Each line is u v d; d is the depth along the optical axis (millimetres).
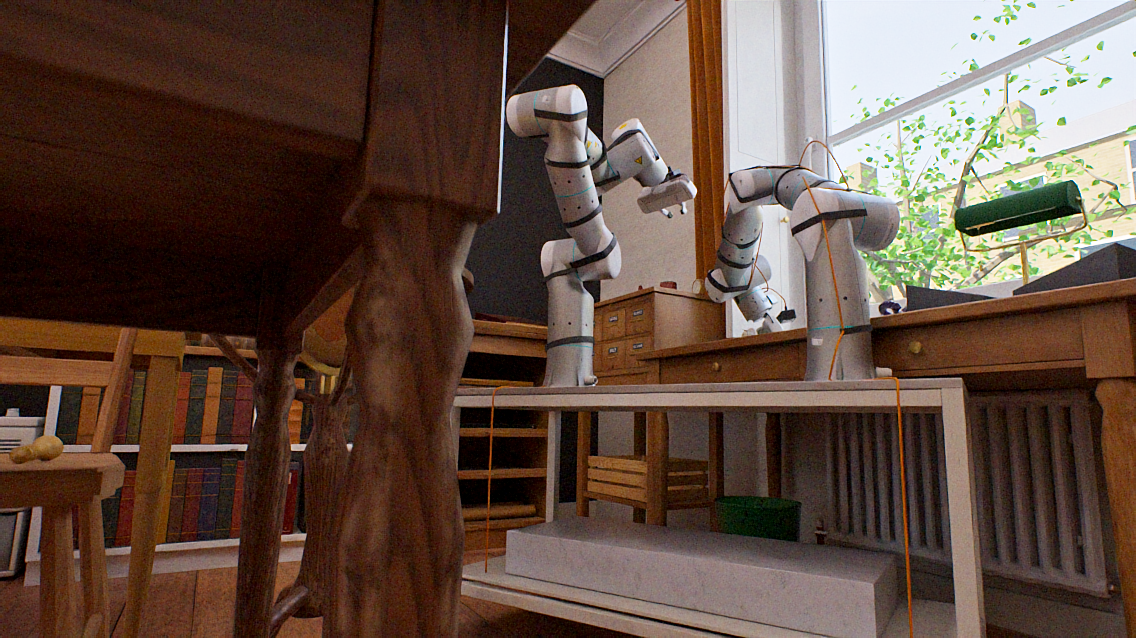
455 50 252
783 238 2386
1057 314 1030
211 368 2097
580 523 1599
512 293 3185
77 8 192
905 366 1248
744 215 1692
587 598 1267
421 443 234
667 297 2191
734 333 2182
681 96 3008
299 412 2239
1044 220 1505
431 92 244
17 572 1901
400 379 233
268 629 763
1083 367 1002
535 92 1436
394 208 239
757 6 2465
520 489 2850
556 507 1854
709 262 2581
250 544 754
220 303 783
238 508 2092
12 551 1871
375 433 232
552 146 1454
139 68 199
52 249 700
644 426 2662
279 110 220
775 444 2192
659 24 3193
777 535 1696
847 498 1933
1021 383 1360
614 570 1302
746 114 2353
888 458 1854
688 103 2956
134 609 1244
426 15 247
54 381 979
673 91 3069
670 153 3042
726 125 2311
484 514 2529
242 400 2136
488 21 262
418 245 241
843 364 1192
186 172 503
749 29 2421
